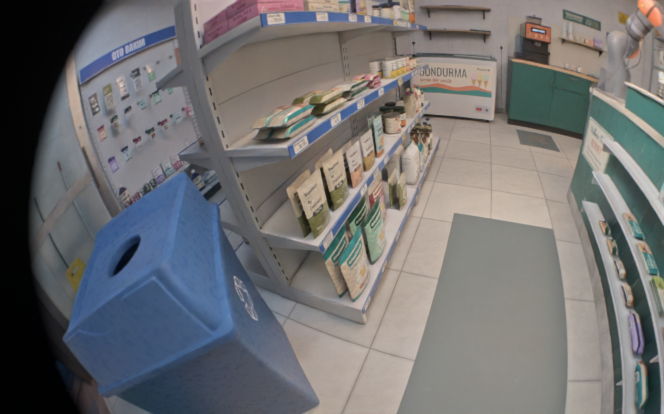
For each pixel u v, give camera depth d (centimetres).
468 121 305.2
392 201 148.3
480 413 74.4
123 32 74.1
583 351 83.0
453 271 129.8
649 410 30.0
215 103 59.2
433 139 226.9
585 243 126.2
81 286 24.1
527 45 226.5
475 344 97.8
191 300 31.3
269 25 40.5
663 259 50.3
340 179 92.7
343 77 127.5
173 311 28.8
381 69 126.9
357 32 109.4
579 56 226.3
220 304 39.3
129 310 23.2
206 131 65.1
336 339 105.8
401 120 154.7
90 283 27.2
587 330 90.2
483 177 197.4
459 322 107.1
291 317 115.2
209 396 42.0
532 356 88.2
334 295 107.9
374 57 157.6
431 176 203.1
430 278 128.1
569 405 66.4
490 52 282.0
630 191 78.7
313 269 120.1
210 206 64.9
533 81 242.0
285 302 122.2
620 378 56.1
